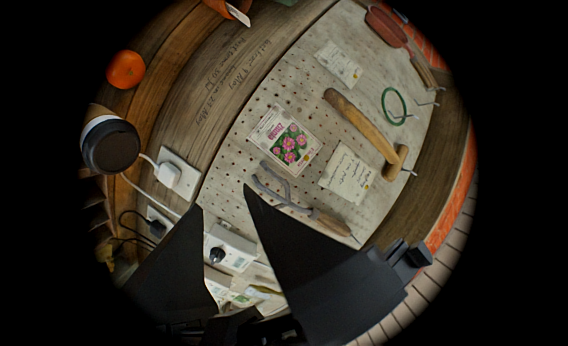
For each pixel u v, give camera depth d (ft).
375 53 0.576
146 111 0.460
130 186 0.555
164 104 0.553
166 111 0.564
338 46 0.554
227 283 0.794
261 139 0.668
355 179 0.746
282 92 0.625
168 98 0.548
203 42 0.484
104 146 0.167
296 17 0.474
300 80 0.613
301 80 0.613
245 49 0.522
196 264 0.181
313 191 0.749
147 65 0.305
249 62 0.544
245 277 0.891
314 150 0.696
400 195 0.805
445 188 0.446
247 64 0.546
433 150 0.617
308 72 0.603
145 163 0.617
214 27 0.447
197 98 0.568
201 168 0.650
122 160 0.250
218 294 0.778
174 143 0.610
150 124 0.535
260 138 0.666
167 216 0.702
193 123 0.596
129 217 0.605
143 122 0.477
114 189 0.423
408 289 1.528
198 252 0.202
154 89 0.428
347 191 0.759
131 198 0.591
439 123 0.589
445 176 0.468
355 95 0.639
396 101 0.649
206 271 0.785
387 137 0.703
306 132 0.674
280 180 0.594
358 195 0.772
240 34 0.493
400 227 0.671
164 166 0.534
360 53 0.570
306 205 0.766
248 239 0.799
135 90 0.332
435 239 1.312
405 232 0.613
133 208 0.635
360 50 0.564
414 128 0.697
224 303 1.011
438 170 0.536
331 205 0.777
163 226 0.659
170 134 0.596
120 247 0.505
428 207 0.527
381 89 0.630
